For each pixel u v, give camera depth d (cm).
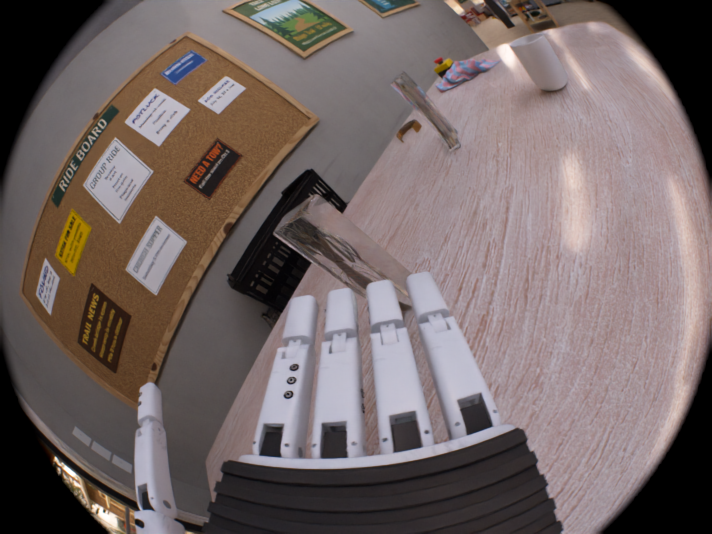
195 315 80.9
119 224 61.3
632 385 6.0
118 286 62.0
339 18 102.2
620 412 5.8
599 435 6.3
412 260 31.8
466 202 29.6
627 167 11.3
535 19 177.5
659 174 7.2
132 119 57.1
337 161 109.0
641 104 7.9
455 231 28.5
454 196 32.2
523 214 21.5
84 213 50.3
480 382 6.4
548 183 20.2
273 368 8.9
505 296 19.0
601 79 14.7
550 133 22.3
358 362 8.8
